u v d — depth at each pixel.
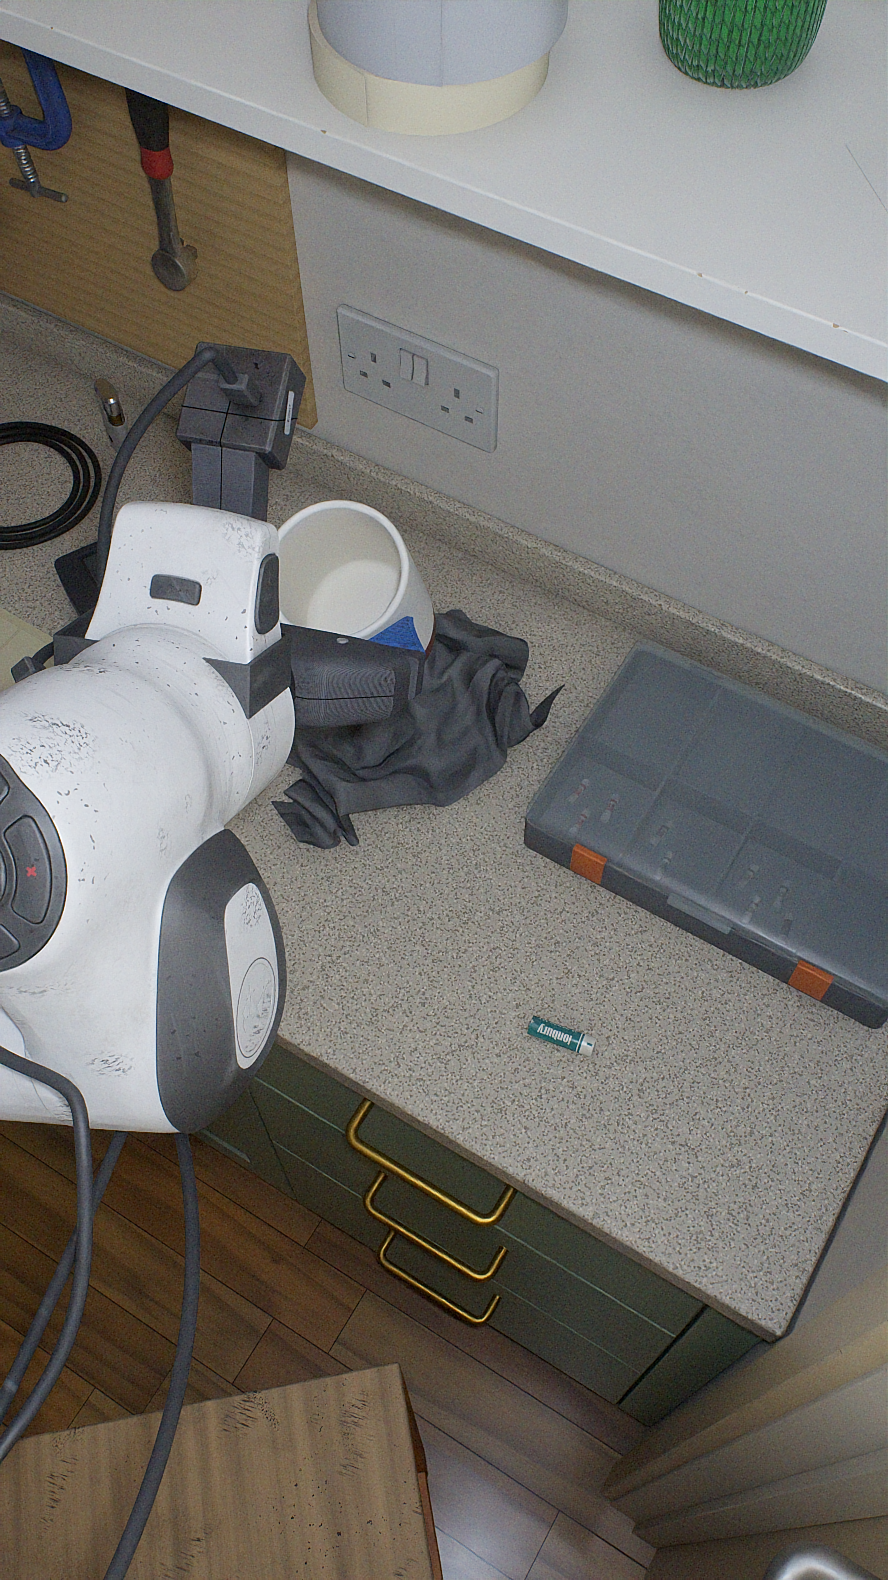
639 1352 1.256
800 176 0.600
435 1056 0.980
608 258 0.588
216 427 0.548
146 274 1.159
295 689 0.609
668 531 1.071
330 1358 1.716
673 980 1.007
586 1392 1.692
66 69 1.019
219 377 0.531
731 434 0.958
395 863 1.059
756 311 0.568
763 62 0.616
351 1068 0.976
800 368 0.882
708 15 0.600
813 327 0.559
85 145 1.073
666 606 1.120
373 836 1.071
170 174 0.996
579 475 1.077
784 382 0.897
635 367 0.958
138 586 0.536
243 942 0.492
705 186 0.598
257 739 0.531
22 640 1.170
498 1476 1.646
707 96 0.630
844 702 1.088
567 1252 1.101
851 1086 0.965
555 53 0.649
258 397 0.543
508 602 1.186
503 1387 1.696
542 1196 0.937
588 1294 1.181
